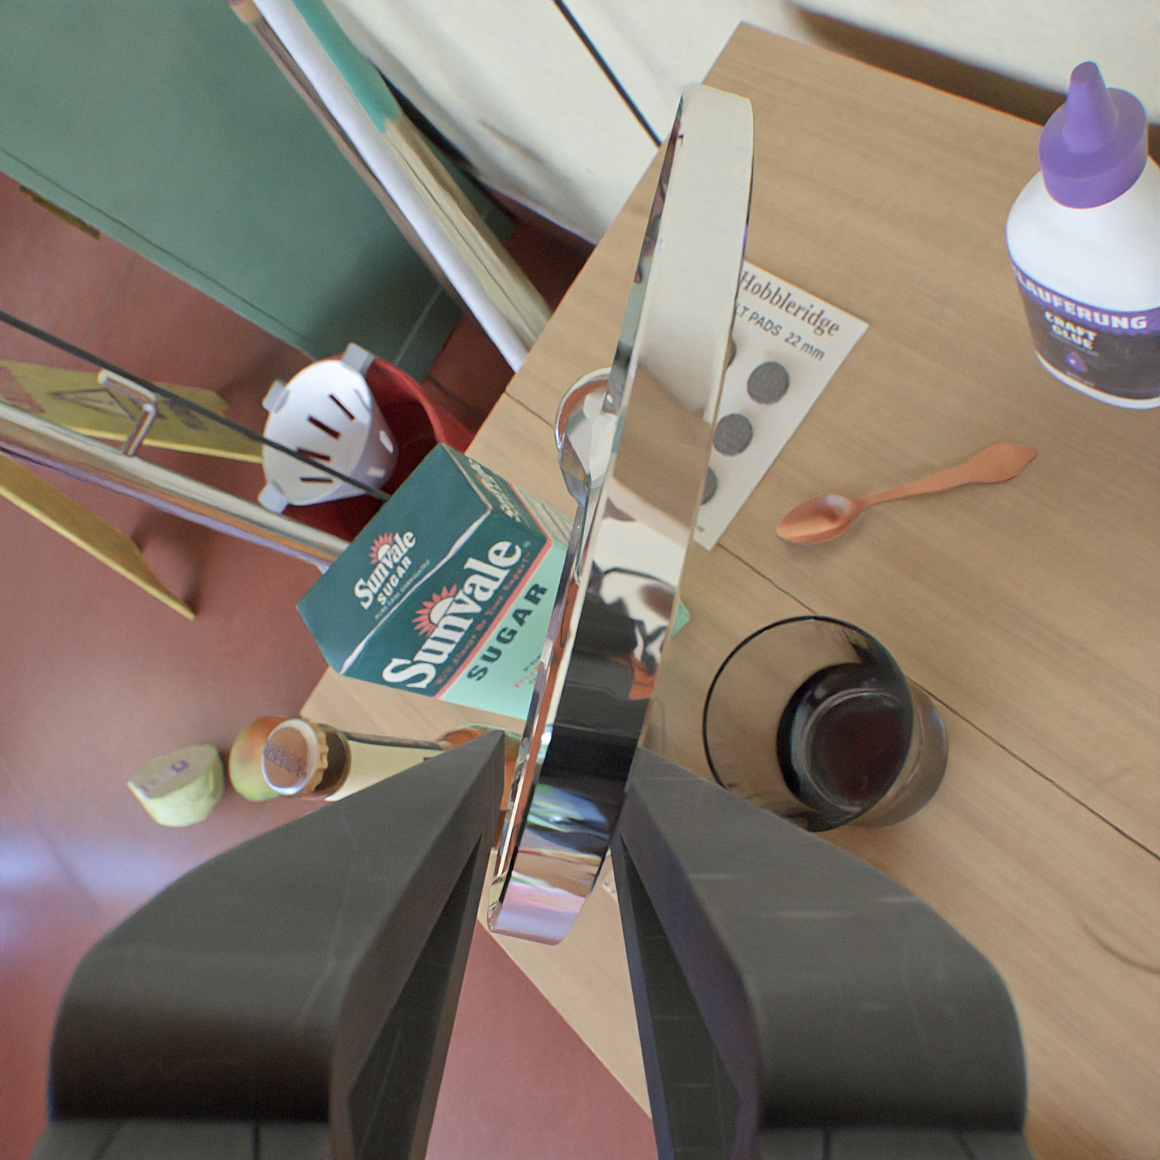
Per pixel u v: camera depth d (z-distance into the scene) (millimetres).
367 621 378
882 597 460
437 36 1054
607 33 752
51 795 2076
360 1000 75
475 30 953
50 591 2192
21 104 1130
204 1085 68
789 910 84
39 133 1157
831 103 513
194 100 1245
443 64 1142
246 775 1646
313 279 1492
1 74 1102
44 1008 1979
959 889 424
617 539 103
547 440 570
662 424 106
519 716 488
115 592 2075
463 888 123
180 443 1713
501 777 143
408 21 1074
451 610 392
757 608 490
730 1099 105
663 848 101
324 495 1479
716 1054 108
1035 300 376
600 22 742
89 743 2039
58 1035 68
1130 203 314
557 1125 1384
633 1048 486
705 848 98
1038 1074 399
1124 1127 382
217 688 1873
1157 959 385
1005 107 507
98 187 1230
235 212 1358
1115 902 395
